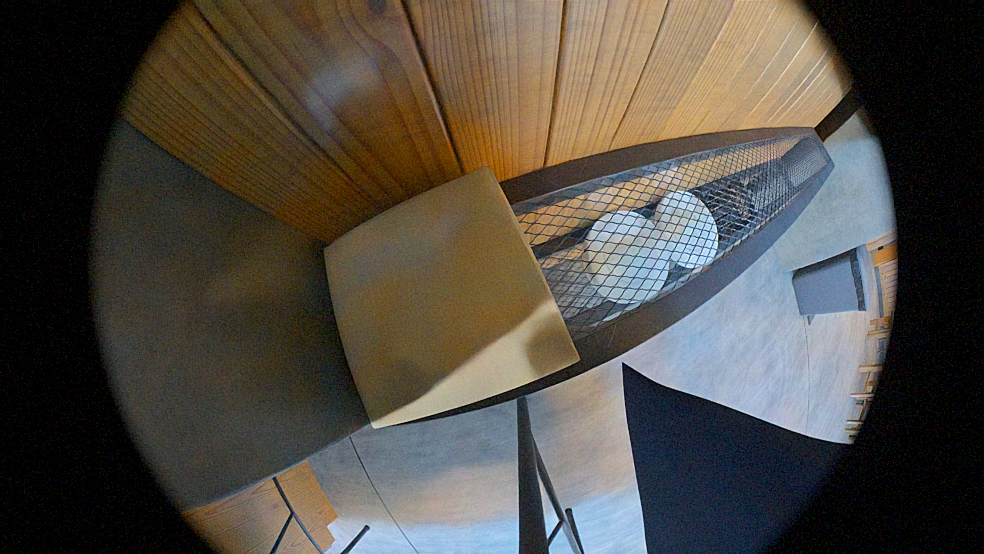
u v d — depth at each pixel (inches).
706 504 2.34
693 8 2.09
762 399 18.63
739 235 15.48
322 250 7.28
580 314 15.55
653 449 6.04
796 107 5.28
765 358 20.74
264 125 2.74
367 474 22.90
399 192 6.76
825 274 13.50
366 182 5.76
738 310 24.13
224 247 3.13
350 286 5.02
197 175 2.31
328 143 4.05
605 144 7.64
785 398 16.74
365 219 7.30
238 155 2.83
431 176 6.64
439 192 5.40
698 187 17.19
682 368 23.58
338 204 6.02
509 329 4.49
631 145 8.07
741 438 2.12
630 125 6.77
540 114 5.54
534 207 7.78
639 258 14.68
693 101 5.72
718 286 6.27
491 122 5.38
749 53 2.84
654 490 5.82
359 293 4.95
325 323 6.24
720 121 7.19
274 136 3.09
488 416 24.92
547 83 4.56
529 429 12.90
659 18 2.67
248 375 2.84
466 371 4.34
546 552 3.17
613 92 5.14
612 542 15.89
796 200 6.52
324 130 3.70
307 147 3.83
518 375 4.24
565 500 20.21
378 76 3.20
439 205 5.31
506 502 20.94
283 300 4.77
